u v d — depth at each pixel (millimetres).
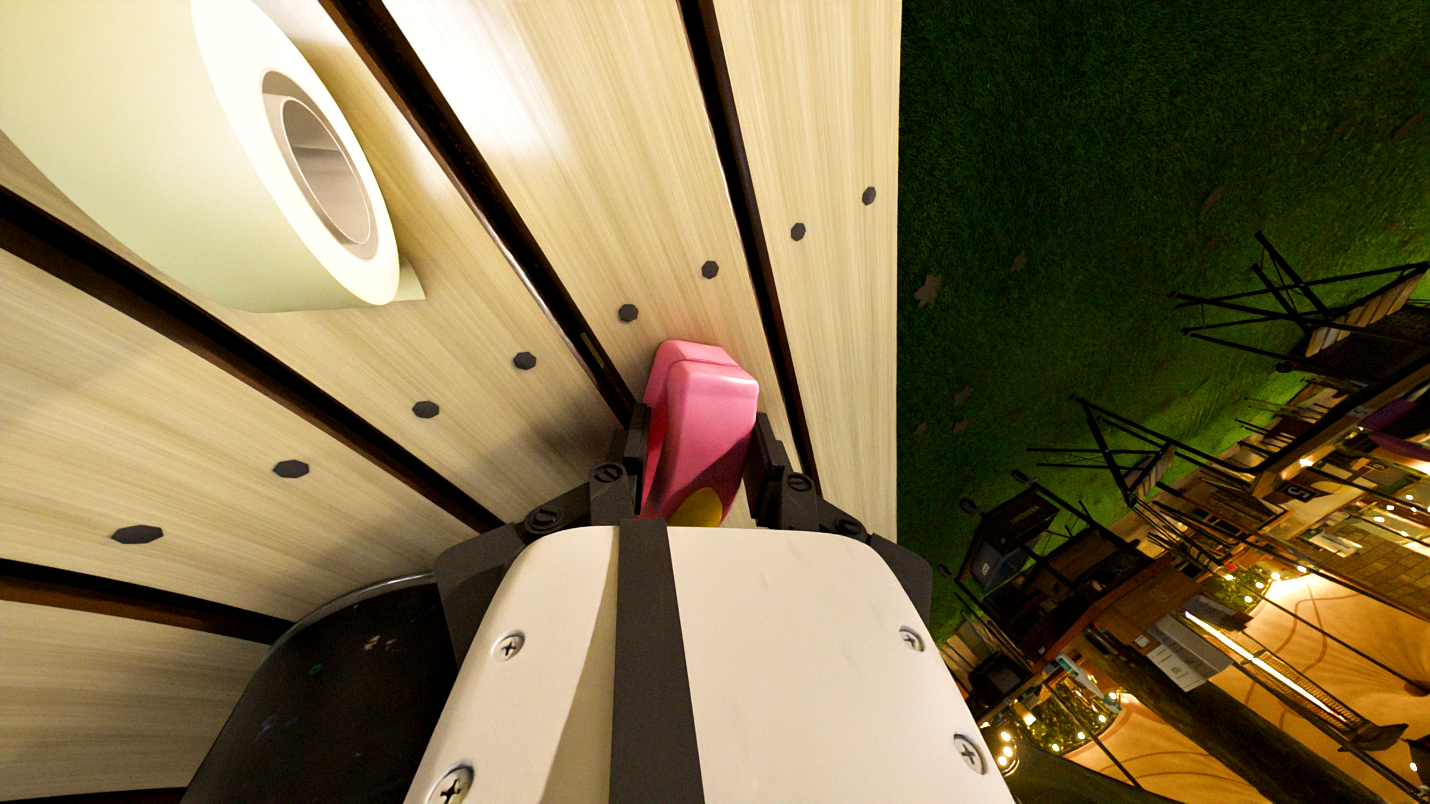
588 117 122
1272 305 2993
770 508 141
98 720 159
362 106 103
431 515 170
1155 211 1715
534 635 73
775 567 94
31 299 101
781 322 197
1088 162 1376
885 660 78
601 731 61
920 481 2141
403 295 124
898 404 1673
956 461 2234
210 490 133
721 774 58
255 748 135
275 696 147
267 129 70
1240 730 3674
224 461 131
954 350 1638
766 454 147
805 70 141
